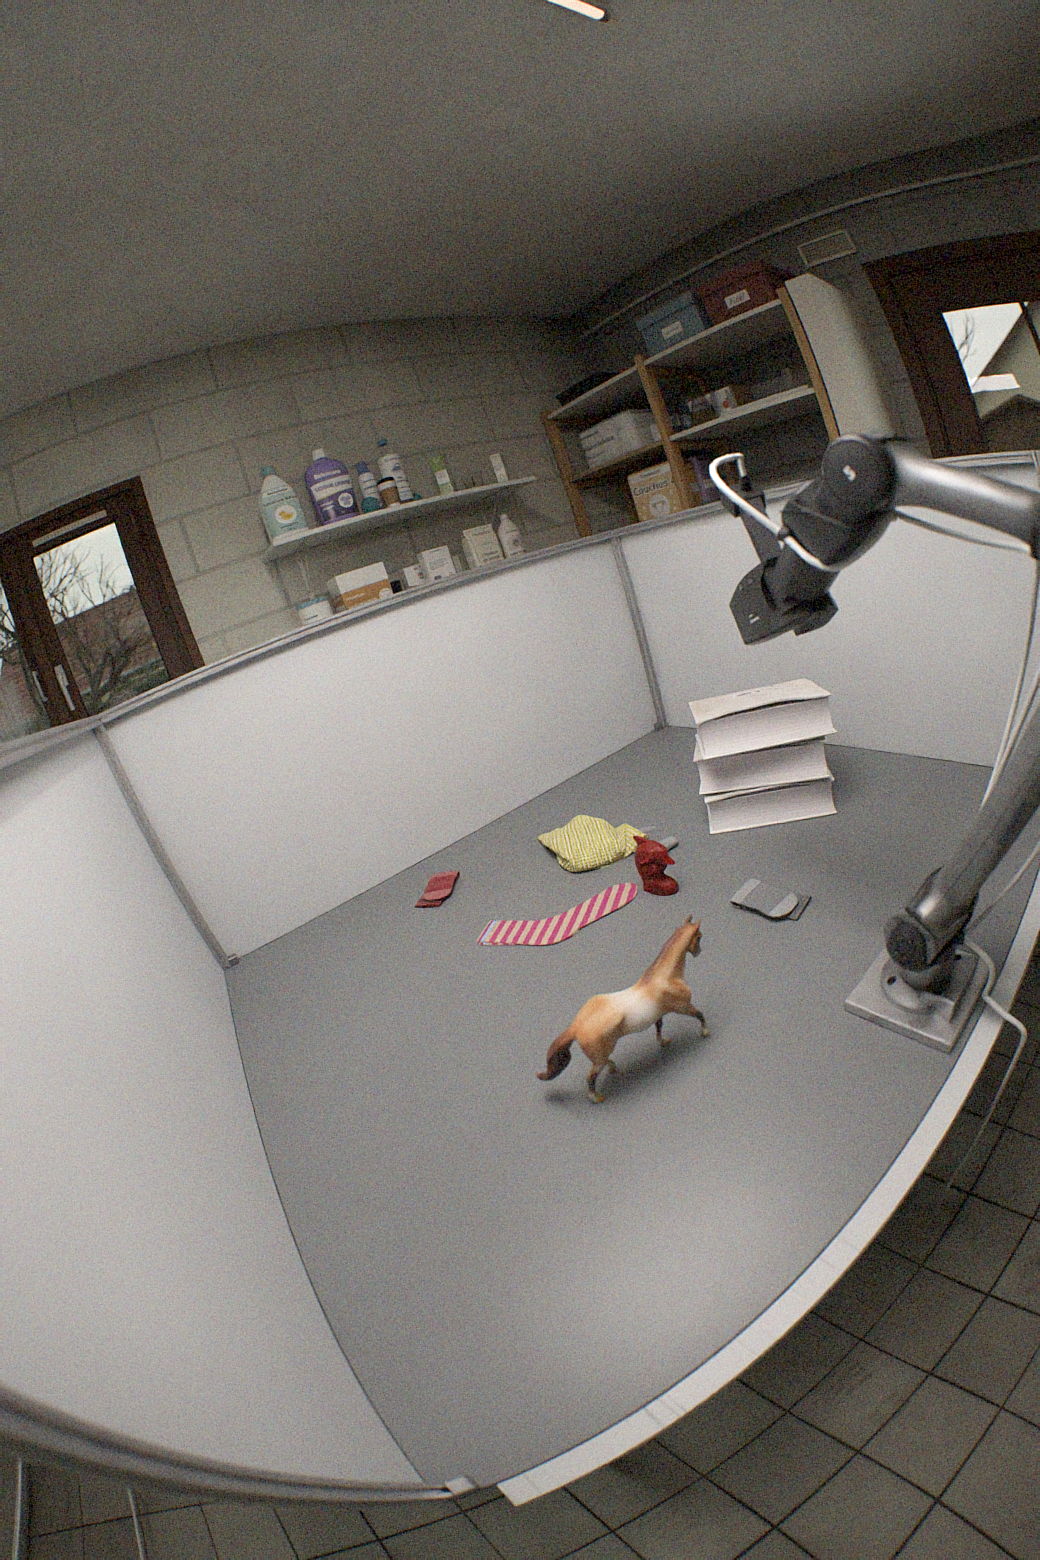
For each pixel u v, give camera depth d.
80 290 0.795
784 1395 0.453
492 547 1.950
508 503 2.135
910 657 0.888
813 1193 0.360
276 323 1.471
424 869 1.226
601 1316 0.320
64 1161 0.211
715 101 0.575
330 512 1.638
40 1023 0.283
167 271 0.924
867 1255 0.674
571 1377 0.267
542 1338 0.312
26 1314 0.089
